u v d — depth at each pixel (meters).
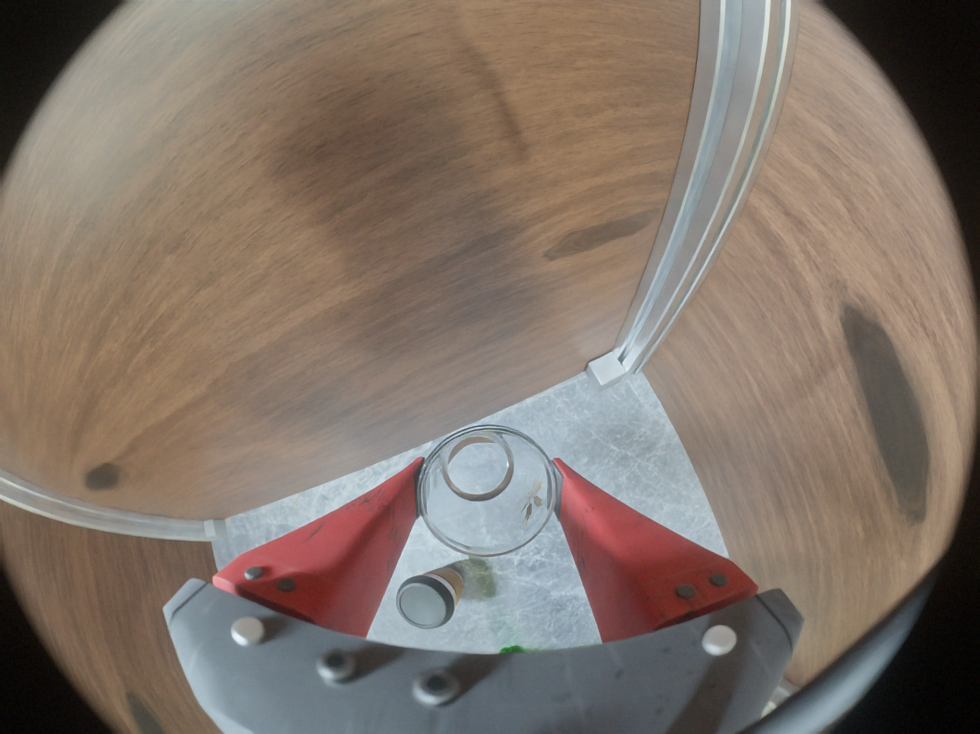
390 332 0.195
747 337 0.185
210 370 0.147
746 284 0.165
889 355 0.052
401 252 0.144
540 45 0.069
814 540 0.121
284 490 0.406
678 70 0.078
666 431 0.369
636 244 0.205
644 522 0.075
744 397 0.209
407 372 0.246
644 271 0.244
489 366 0.294
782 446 0.167
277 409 0.215
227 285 0.111
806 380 0.130
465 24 0.057
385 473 0.431
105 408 0.111
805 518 0.136
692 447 0.331
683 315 0.264
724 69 0.062
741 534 0.244
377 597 0.072
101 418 0.113
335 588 0.052
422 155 0.103
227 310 0.122
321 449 0.317
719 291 0.199
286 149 0.077
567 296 0.236
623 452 0.374
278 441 0.262
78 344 0.069
